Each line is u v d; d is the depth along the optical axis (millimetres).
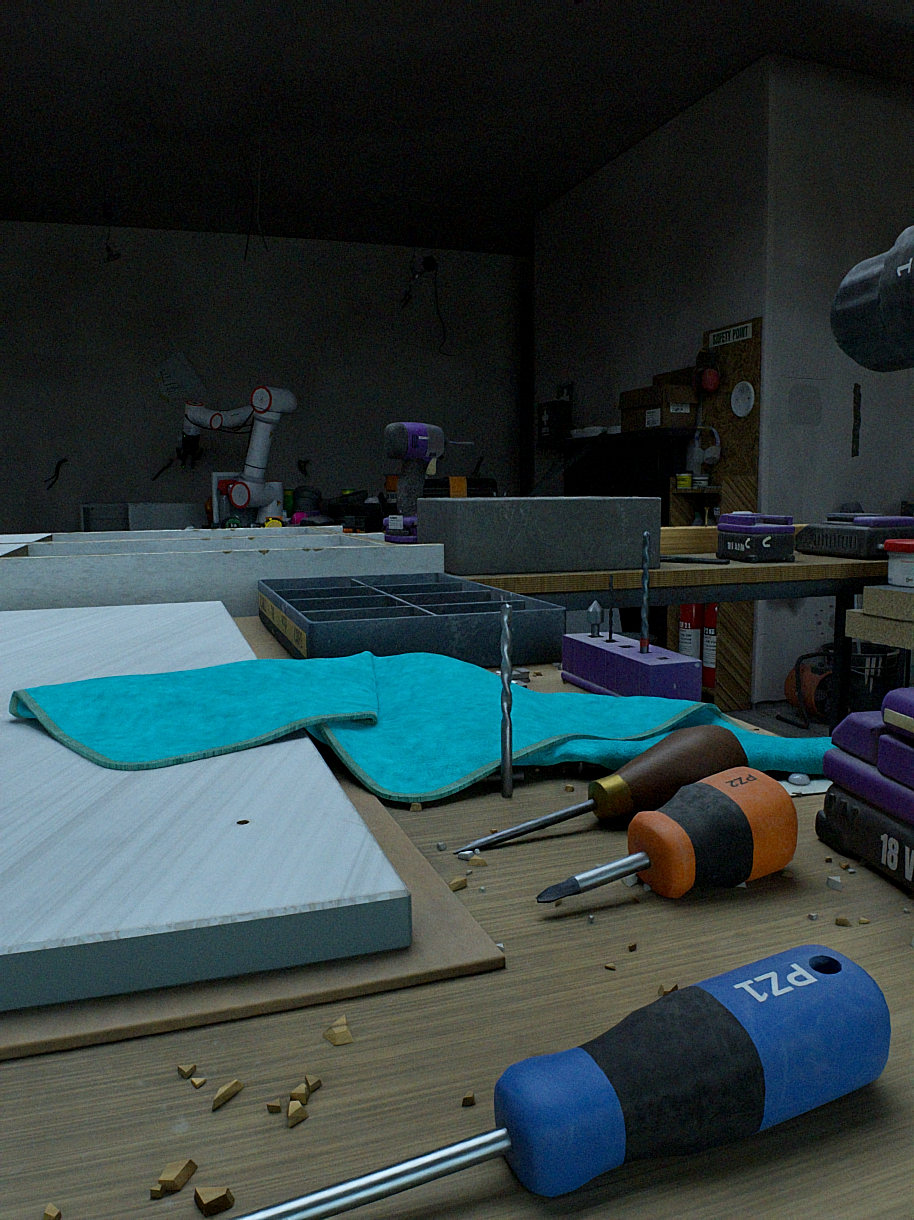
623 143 4389
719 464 3888
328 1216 155
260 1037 218
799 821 358
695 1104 169
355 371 6292
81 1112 189
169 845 283
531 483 6802
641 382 4490
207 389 5980
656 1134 169
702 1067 172
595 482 4969
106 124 4047
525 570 1208
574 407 5211
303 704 431
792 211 3533
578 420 5172
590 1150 163
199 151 4426
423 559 1038
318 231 5896
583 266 5004
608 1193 167
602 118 4082
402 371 6402
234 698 438
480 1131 184
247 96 3802
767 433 3618
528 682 624
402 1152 178
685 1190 167
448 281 6429
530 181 4956
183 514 4962
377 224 5758
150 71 3532
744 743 417
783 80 3448
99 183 4845
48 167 4567
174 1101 193
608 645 584
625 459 4550
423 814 372
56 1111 189
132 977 228
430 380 6477
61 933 225
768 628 3738
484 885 304
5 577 895
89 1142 180
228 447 6073
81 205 5214
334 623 631
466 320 6509
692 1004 185
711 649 3776
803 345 3626
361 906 247
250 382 6066
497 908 287
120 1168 173
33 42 3246
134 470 5892
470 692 486
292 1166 174
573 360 5189
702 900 290
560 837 346
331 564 1004
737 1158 175
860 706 3612
